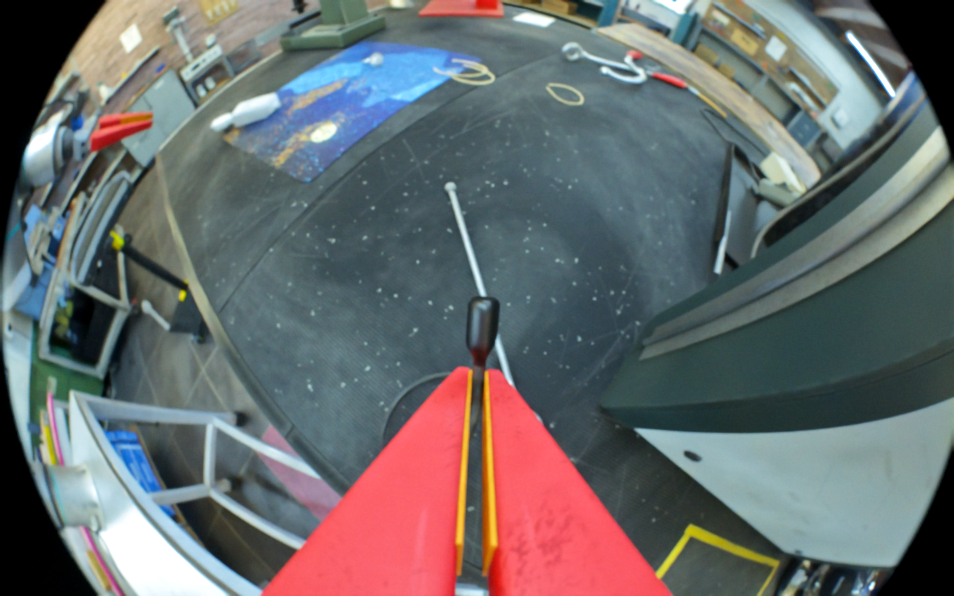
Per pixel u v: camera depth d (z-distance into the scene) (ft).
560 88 1.358
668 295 0.928
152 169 4.361
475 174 1.037
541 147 1.127
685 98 1.638
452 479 0.175
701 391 0.382
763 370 0.265
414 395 0.756
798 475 0.242
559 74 1.438
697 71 2.086
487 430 0.239
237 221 0.905
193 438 2.453
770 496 0.357
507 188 1.023
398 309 0.836
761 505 0.417
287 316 0.795
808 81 4.712
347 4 1.236
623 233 1.001
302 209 0.938
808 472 0.215
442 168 1.038
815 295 0.215
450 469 0.184
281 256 0.865
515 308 0.865
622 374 0.769
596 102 1.341
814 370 0.170
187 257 0.829
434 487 0.165
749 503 0.469
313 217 0.927
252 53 5.776
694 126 1.447
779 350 0.251
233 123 1.173
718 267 0.898
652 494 0.685
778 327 0.275
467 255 0.913
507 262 0.915
